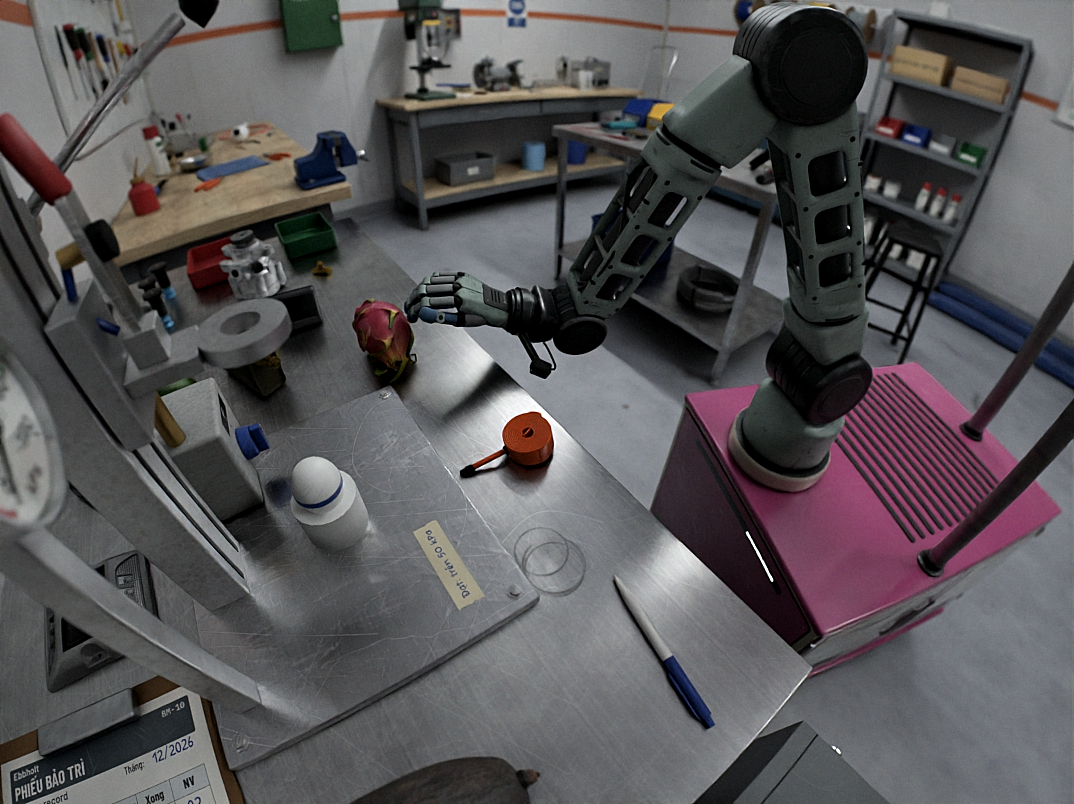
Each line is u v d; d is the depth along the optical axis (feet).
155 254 3.140
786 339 2.159
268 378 1.756
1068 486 4.458
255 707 0.855
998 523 2.064
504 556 1.223
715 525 2.700
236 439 1.283
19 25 1.789
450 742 0.874
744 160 5.452
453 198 10.438
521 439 1.504
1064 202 6.329
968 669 2.971
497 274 8.652
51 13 2.228
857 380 1.935
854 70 1.064
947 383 6.288
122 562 1.083
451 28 9.382
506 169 11.934
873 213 10.262
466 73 10.474
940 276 8.965
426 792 0.648
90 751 0.696
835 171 1.364
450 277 1.815
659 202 1.519
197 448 1.076
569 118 13.015
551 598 1.165
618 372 6.377
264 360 1.678
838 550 2.045
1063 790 1.883
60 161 0.583
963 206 8.281
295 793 0.748
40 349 0.521
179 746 0.767
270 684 0.903
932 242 5.595
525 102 10.010
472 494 1.432
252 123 7.982
